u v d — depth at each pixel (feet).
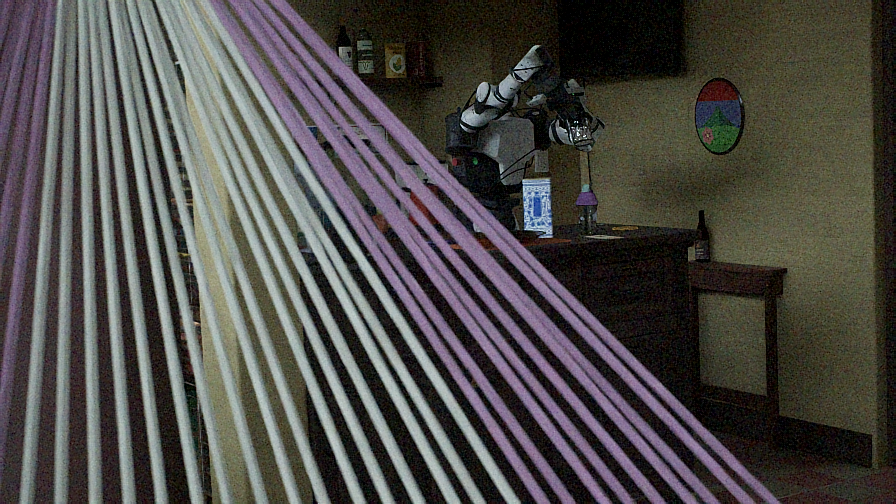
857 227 17.412
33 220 2.960
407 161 22.163
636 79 20.709
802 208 18.160
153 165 1.975
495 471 1.822
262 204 12.926
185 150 1.992
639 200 20.912
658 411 1.969
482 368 14.311
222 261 1.894
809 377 18.354
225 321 13.015
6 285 2.962
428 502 14.087
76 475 3.034
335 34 21.839
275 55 2.151
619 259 15.205
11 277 2.960
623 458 1.904
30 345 2.981
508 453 1.849
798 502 16.205
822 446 18.177
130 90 2.022
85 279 1.812
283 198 13.038
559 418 1.919
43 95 1.983
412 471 13.937
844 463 17.831
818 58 17.690
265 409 1.772
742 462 18.110
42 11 2.075
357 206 2.050
